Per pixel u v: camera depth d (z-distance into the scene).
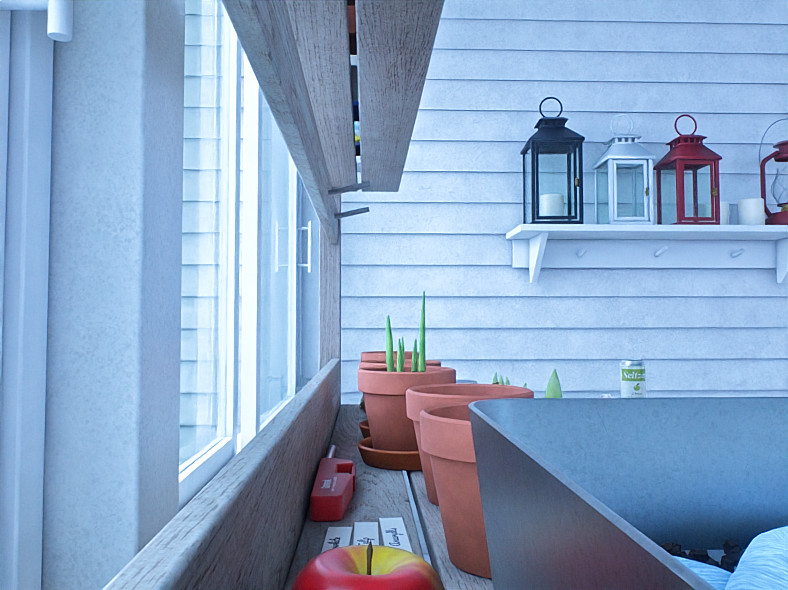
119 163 0.406
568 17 2.104
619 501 0.344
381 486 0.680
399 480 0.706
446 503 0.449
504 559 0.269
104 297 0.402
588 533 0.151
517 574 0.245
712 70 2.119
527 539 0.220
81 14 0.409
